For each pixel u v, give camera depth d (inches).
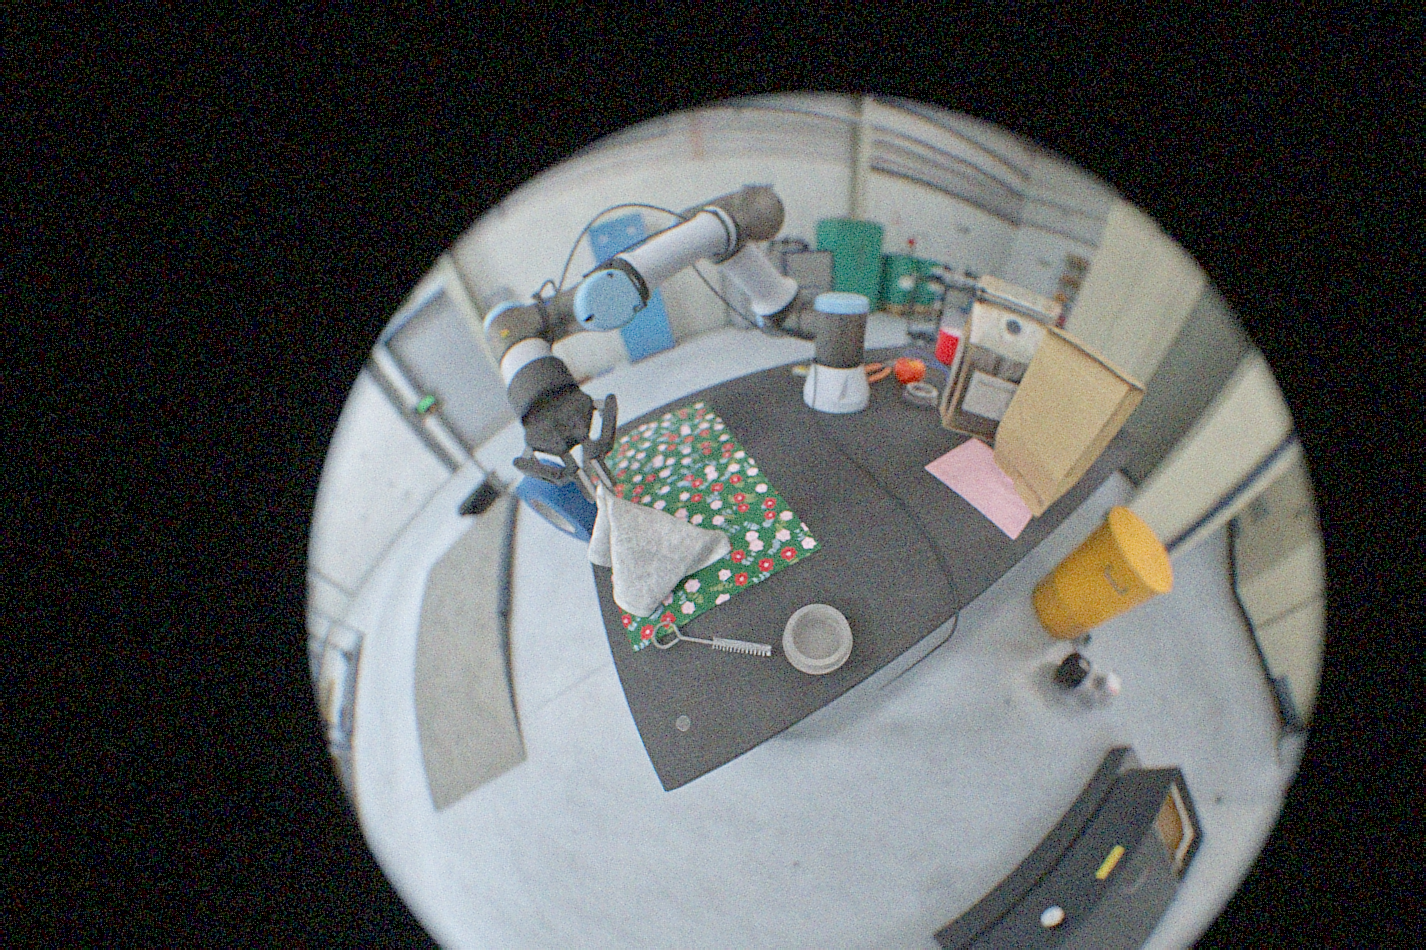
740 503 15.18
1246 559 44.93
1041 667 43.17
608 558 10.17
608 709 40.12
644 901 27.00
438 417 30.41
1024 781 35.31
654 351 101.41
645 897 27.35
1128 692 39.84
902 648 12.01
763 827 33.94
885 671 43.62
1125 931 10.14
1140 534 27.20
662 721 10.62
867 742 39.25
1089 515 59.71
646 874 29.22
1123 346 55.34
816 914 28.01
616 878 28.14
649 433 18.72
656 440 18.21
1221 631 44.04
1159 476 42.88
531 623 46.06
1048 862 25.21
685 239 5.79
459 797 27.78
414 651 37.62
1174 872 12.94
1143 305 36.35
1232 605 48.24
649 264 5.83
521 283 43.78
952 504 15.47
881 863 31.51
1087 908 14.12
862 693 42.26
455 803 26.98
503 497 64.00
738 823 34.05
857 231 79.08
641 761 37.05
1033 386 10.90
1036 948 13.82
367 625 42.11
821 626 12.08
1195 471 31.46
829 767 37.79
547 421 7.27
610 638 12.06
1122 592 27.86
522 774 33.34
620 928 23.86
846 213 81.21
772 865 31.46
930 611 12.71
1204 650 41.97
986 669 43.41
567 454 8.09
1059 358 8.77
